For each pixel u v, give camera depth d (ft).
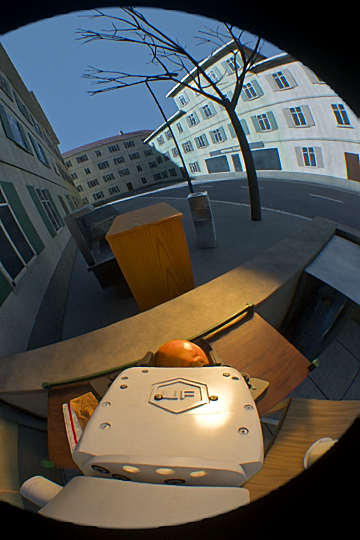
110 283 6.075
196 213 8.160
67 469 1.507
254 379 0.308
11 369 2.172
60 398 1.488
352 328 1.508
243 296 2.093
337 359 1.381
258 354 1.226
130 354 1.987
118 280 6.079
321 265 1.782
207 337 1.710
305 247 2.206
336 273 1.430
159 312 2.500
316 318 1.954
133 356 1.944
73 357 2.191
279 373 0.921
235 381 0.259
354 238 1.458
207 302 2.303
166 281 3.599
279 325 2.892
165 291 3.750
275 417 1.471
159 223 2.865
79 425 1.120
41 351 2.463
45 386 1.567
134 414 0.206
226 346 1.499
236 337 1.534
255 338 1.399
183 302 2.499
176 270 3.440
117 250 3.235
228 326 1.709
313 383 1.485
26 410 2.336
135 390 0.289
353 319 1.626
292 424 0.482
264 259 2.537
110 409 0.225
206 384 0.274
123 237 3.097
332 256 1.724
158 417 0.191
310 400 0.561
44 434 2.245
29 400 2.041
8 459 0.862
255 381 0.296
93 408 1.299
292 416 0.564
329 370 1.375
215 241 8.504
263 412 0.692
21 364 2.255
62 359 2.201
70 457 0.745
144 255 3.283
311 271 1.847
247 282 2.282
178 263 3.349
